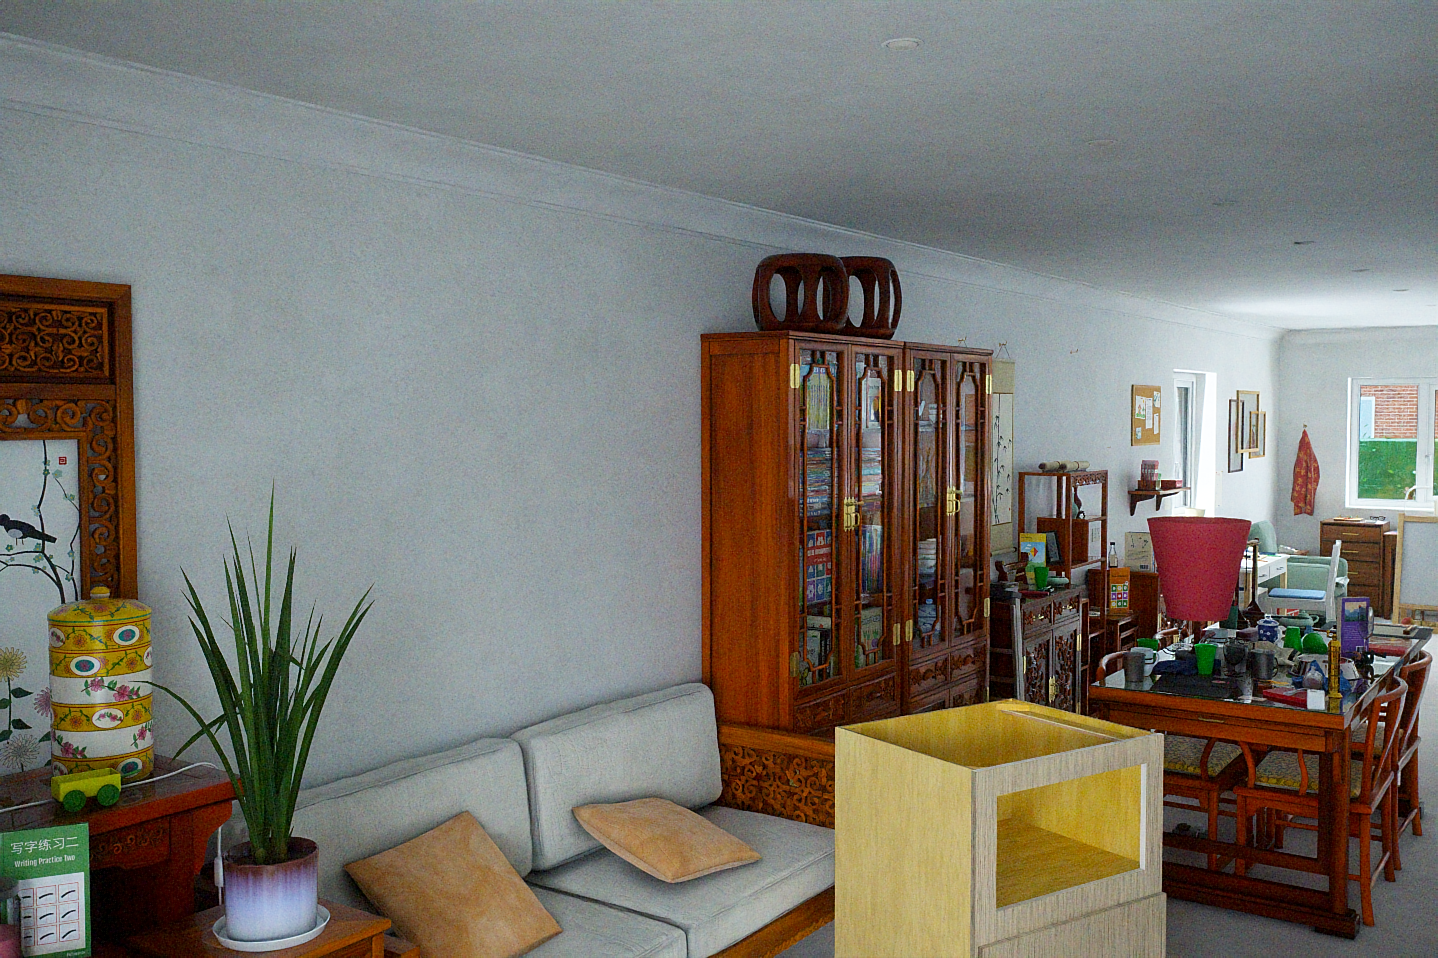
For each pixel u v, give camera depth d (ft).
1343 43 9.188
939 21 8.646
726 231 16.465
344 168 11.682
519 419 13.622
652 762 14.318
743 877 13.005
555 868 13.287
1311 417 41.337
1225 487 36.760
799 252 17.965
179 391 10.458
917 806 12.331
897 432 17.691
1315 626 20.651
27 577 9.382
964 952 11.863
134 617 8.895
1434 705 27.438
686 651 16.124
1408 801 19.821
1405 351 39.793
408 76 10.046
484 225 13.142
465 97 10.713
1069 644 23.278
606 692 14.890
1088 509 27.717
